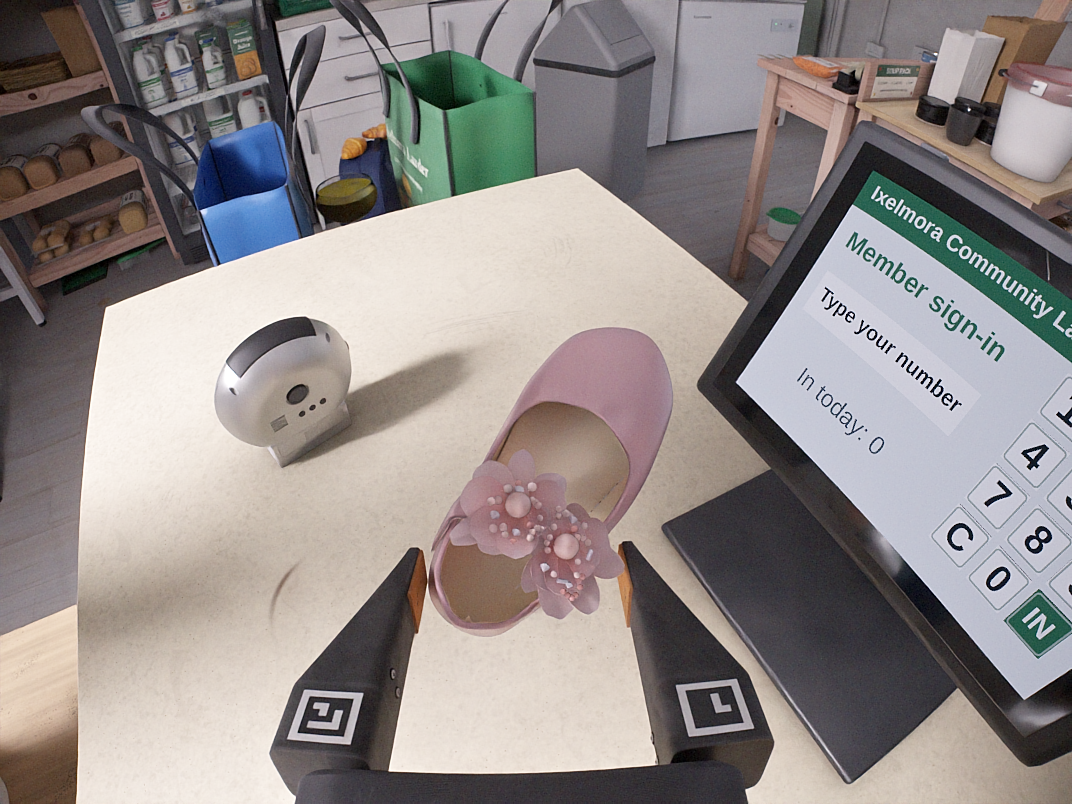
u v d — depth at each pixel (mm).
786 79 1516
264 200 674
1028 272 199
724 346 333
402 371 502
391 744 140
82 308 2088
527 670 325
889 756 274
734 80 2826
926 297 237
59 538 1322
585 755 290
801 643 318
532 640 338
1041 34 1203
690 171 2745
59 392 1731
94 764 267
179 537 383
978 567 212
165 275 2215
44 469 1489
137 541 379
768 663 311
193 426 459
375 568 371
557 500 185
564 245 640
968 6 2719
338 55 1924
